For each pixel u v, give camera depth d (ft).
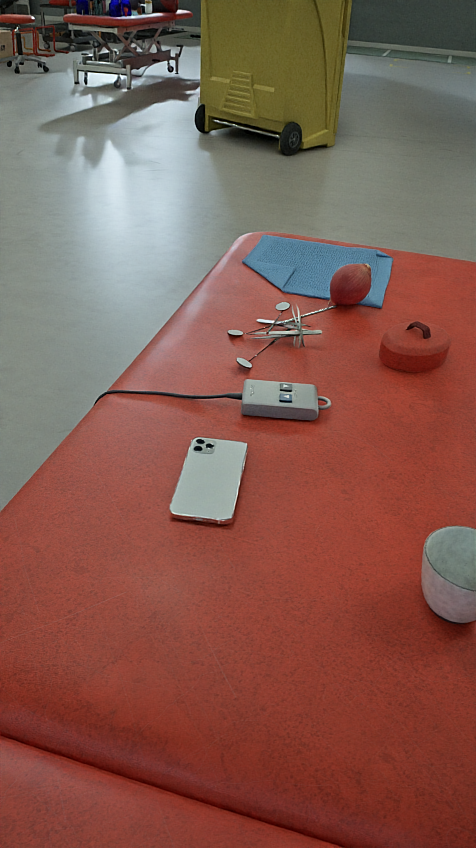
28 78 20.911
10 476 4.999
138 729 1.729
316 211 10.871
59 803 1.514
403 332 3.392
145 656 1.896
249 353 3.399
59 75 21.746
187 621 2.005
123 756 1.696
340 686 1.850
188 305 3.873
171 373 3.197
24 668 1.846
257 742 1.709
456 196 12.132
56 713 1.760
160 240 9.349
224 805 1.633
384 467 2.679
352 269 3.787
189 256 8.902
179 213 10.392
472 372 3.369
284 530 2.350
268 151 14.226
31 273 8.156
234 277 4.212
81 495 2.443
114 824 1.483
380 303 3.970
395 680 1.874
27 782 1.558
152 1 21.877
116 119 16.201
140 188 11.411
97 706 1.770
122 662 1.875
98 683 1.819
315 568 2.209
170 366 3.251
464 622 2.010
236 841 1.488
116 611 2.020
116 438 2.744
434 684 1.870
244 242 4.754
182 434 2.789
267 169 12.950
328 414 2.975
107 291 7.836
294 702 1.802
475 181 13.136
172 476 2.560
